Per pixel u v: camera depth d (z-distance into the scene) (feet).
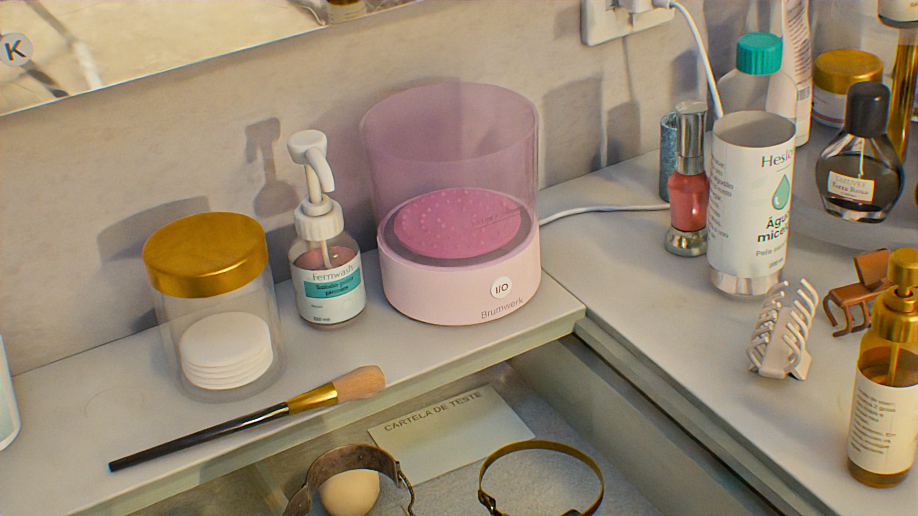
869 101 2.637
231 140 2.659
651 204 3.053
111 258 2.643
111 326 2.716
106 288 2.669
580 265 2.847
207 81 2.570
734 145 2.478
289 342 2.678
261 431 2.434
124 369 2.639
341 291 2.639
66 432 2.476
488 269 2.603
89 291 2.652
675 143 2.954
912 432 2.109
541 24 2.927
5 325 2.590
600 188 3.137
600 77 3.089
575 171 3.188
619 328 2.633
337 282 2.623
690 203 2.771
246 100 2.634
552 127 3.084
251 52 2.590
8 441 2.445
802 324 2.395
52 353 2.674
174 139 2.592
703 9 3.157
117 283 2.676
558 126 3.092
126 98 2.499
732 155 2.493
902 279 1.966
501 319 2.692
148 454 2.370
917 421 2.104
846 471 2.222
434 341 2.642
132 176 2.582
